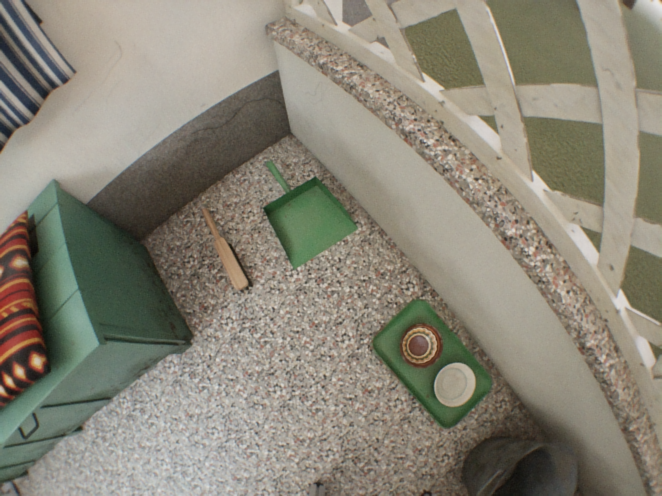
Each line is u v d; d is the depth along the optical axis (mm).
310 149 963
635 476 309
